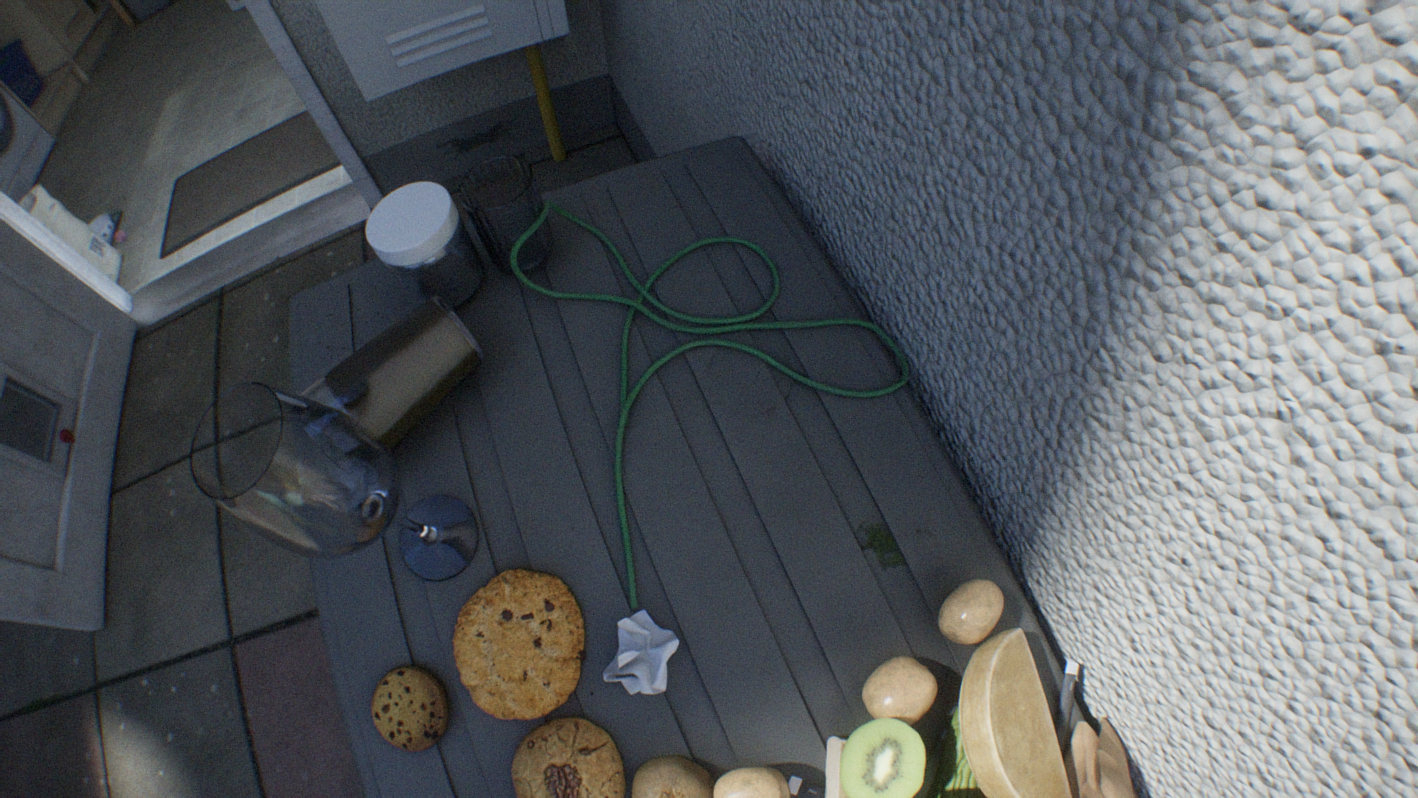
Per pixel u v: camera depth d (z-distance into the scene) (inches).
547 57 46.06
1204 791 10.44
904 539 16.23
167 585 34.83
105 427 38.40
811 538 16.28
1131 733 13.23
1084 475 13.14
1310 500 7.05
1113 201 9.59
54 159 62.07
